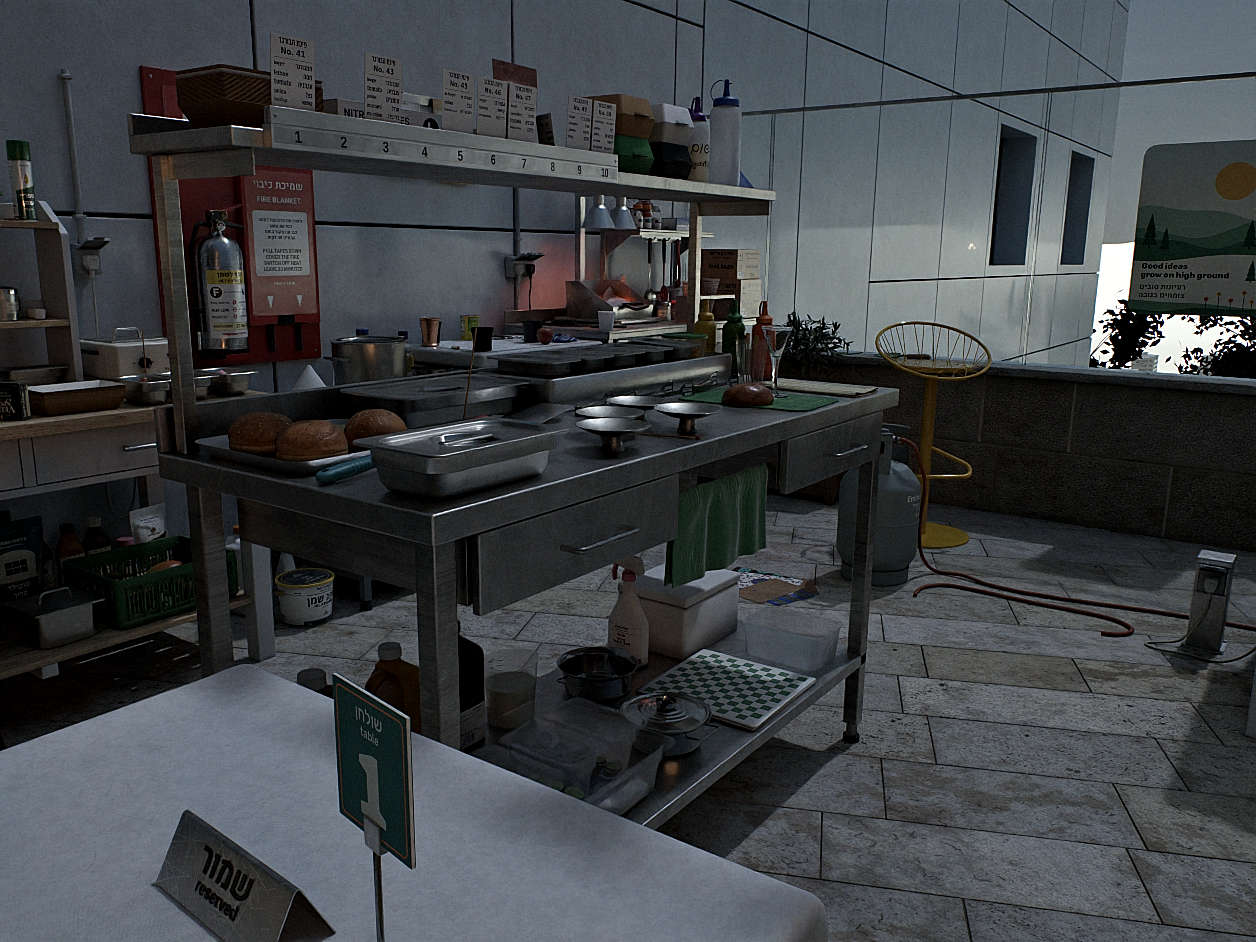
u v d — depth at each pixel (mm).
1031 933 1837
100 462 2531
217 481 1445
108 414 2492
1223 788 2350
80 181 3055
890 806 2256
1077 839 2137
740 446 1780
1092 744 2555
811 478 2062
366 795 546
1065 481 4649
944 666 3029
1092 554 4195
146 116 1436
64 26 2959
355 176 3872
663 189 2089
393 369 3401
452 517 1216
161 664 2971
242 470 1415
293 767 923
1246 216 4181
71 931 699
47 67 2937
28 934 695
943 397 4914
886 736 2583
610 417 1653
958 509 4915
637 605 2379
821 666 2417
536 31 4569
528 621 3363
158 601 2762
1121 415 4461
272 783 895
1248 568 4032
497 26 4369
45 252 2881
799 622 3377
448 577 1262
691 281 2613
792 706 2201
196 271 3270
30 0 2877
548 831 823
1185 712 2742
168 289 1467
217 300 3277
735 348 2524
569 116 1789
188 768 919
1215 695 2851
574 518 1428
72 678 2868
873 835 2142
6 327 2737
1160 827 2185
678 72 5515
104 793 875
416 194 4130
